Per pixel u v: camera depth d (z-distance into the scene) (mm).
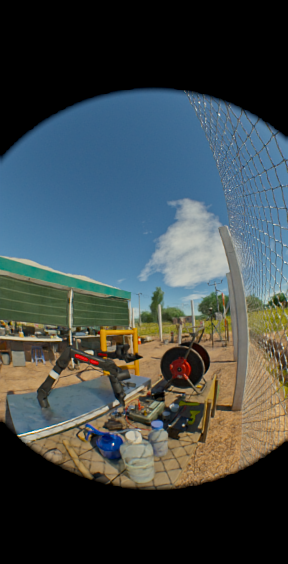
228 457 314
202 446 516
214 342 5398
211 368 2469
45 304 2293
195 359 779
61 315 2599
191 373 770
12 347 1602
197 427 373
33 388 1111
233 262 1280
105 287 3884
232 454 328
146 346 6086
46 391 405
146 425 424
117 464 166
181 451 236
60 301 2635
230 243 1322
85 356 562
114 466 154
